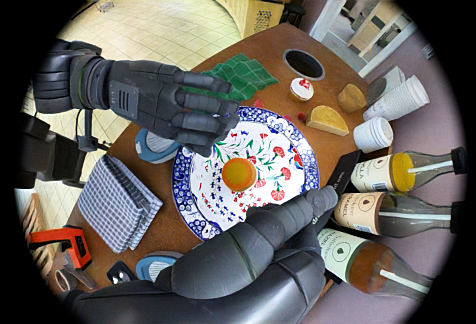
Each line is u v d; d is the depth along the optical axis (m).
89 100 0.086
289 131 0.282
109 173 0.198
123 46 1.372
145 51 1.370
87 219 0.181
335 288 0.194
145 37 1.431
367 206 0.170
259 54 0.371
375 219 0.148
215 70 0.338
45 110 0.058
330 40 1.849
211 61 0.347
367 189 0.226
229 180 0.235
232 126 0.167
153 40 1.423
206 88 0.118
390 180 0.166
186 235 0.266
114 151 0.276
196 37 1.479
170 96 0.104
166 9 1.642
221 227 0.244
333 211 0.251
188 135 0.143
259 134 0.297
